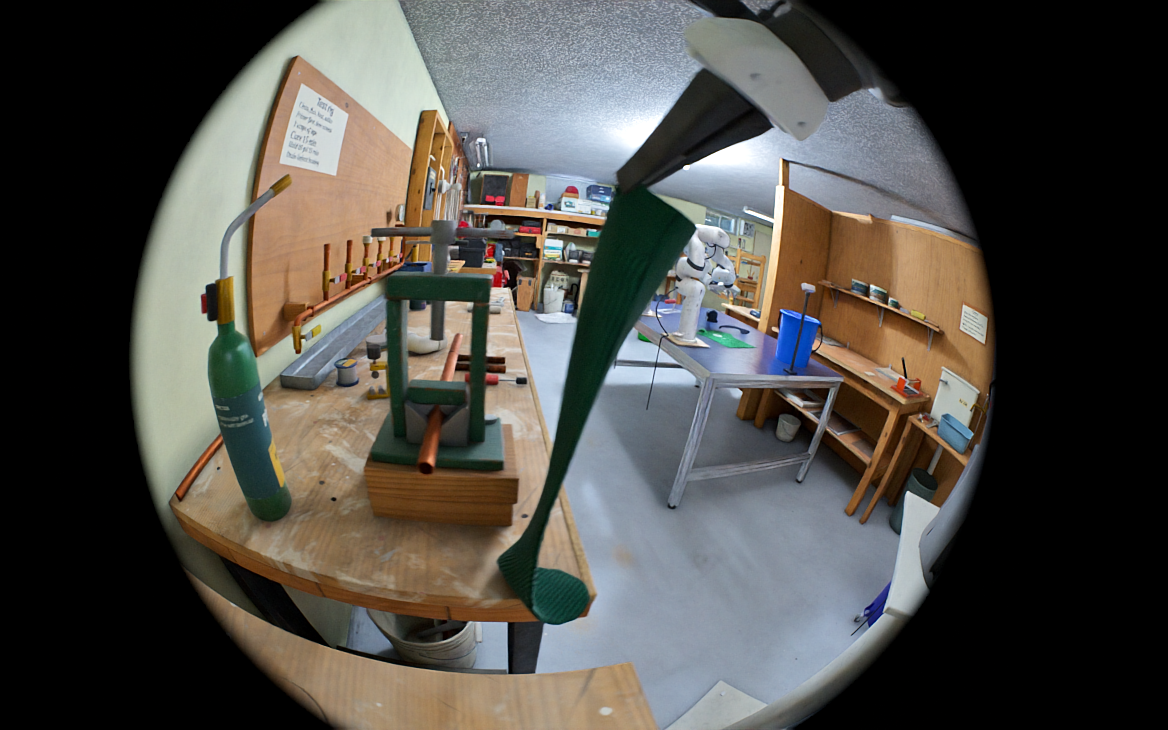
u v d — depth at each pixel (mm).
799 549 1371
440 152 2089
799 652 771
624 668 216
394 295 341
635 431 2499
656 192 5811
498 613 318
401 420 388
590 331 261
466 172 4571
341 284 1019
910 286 1554
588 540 1501
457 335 669
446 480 371
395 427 390
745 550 1421
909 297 1576
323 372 681
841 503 1681
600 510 1706
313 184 677
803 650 773
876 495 1392
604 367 253
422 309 1337
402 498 373
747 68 108
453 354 569
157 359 226
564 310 5511
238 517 276
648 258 237
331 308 998
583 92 1816
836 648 701
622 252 244
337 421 554
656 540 1517
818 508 1669
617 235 246
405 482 364
